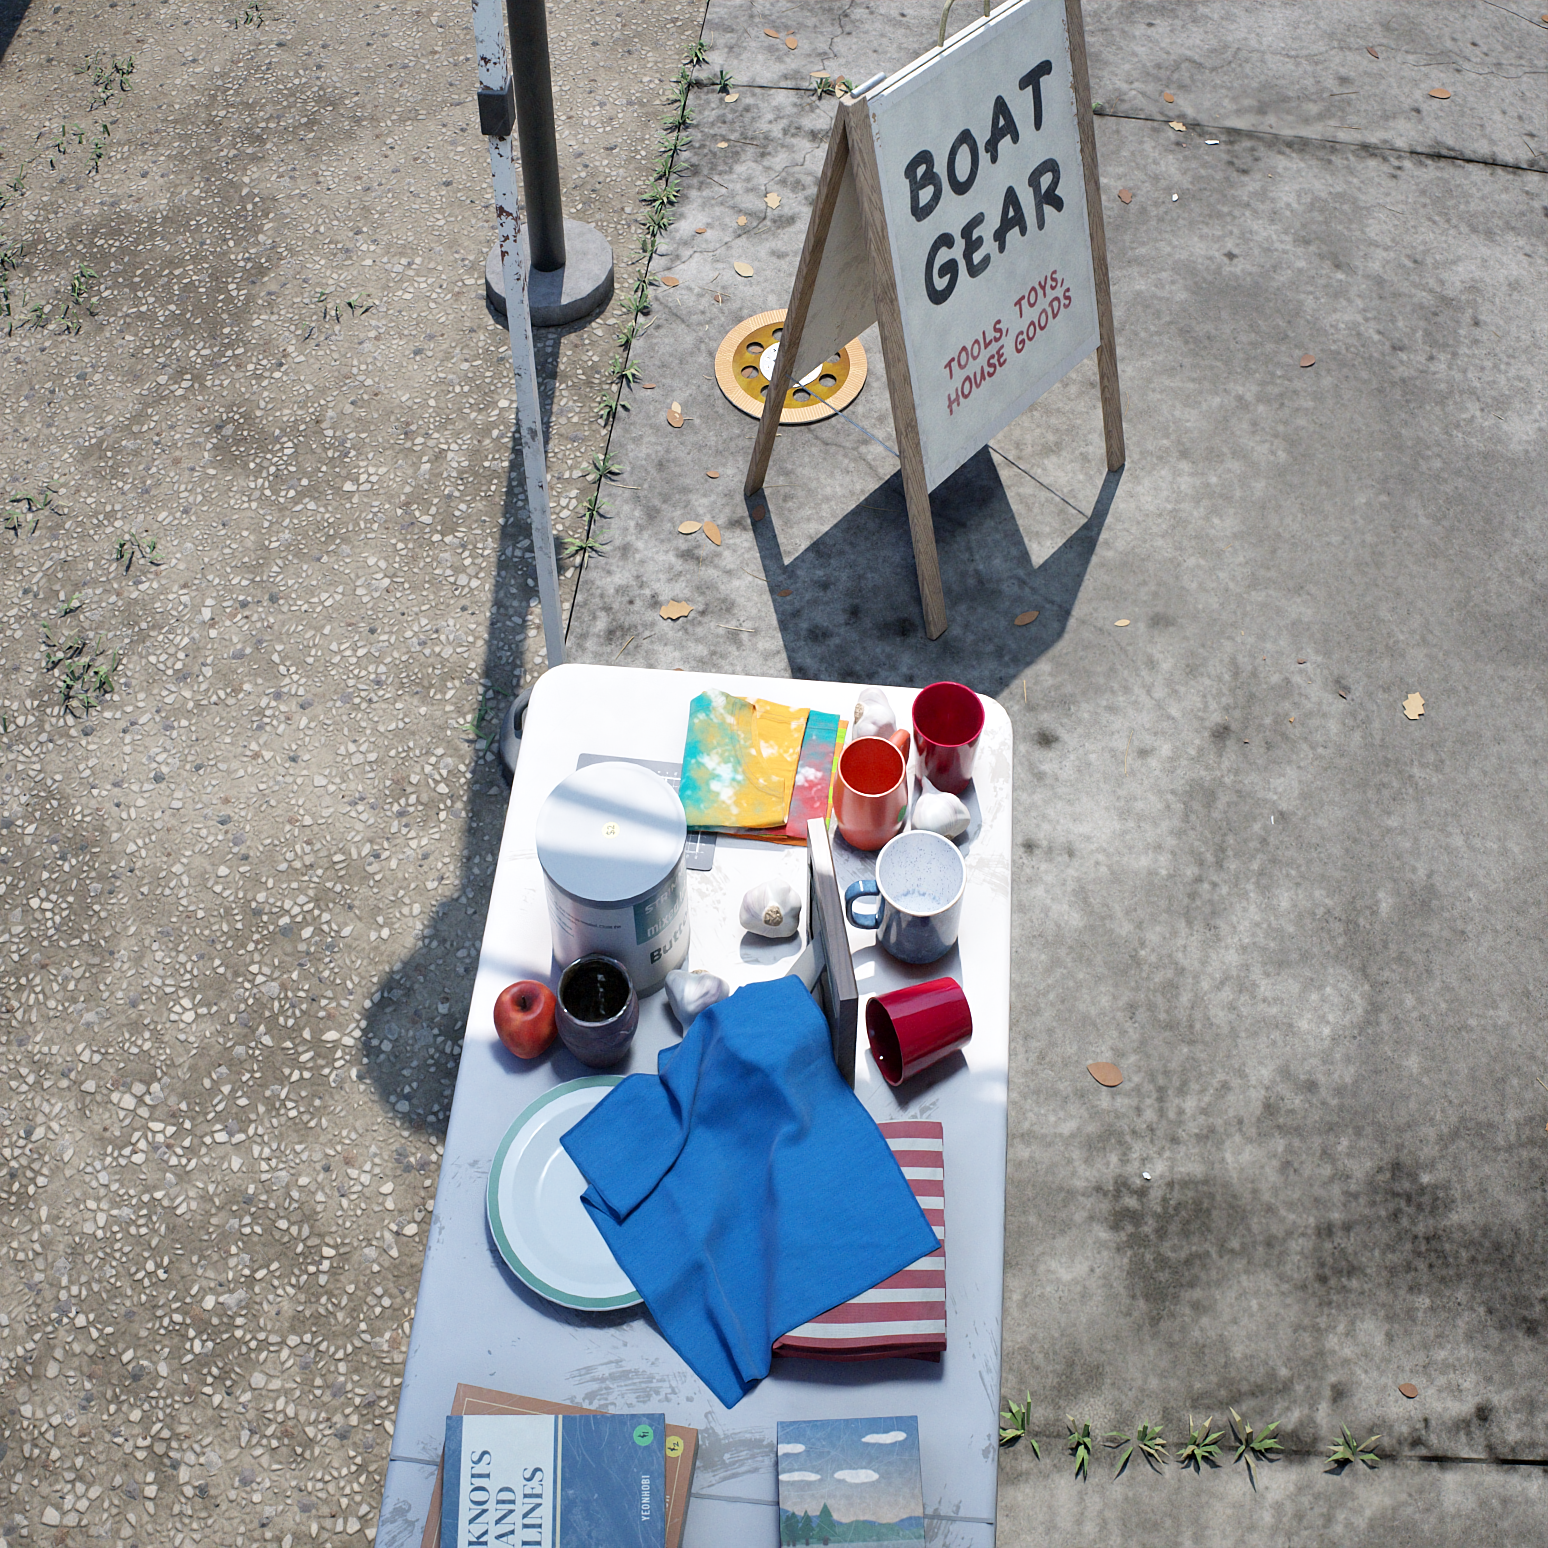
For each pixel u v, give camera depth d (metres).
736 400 3.723
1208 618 3.392
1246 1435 2.526
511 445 3.674
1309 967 2.964
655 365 3.798
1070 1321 2.634
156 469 3.663
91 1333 2.629
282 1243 2.717
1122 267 3.971
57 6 4.730
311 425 3.722
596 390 3.761
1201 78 4.399
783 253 4.001
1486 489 3.585
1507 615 3.393
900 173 2.928
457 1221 1.917
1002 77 3.026
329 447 3.684
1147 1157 2.780
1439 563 3.469
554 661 3.053
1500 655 3.337
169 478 3.646
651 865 1.963
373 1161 2.796
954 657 3.344
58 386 3.820
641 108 4.331
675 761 2.256
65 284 4.017
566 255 3.929
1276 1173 2.758
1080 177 3.253
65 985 2.975
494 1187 1.915
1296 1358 2.588
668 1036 2.042
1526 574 3.453
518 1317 1.856
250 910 3.057
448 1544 1.662
